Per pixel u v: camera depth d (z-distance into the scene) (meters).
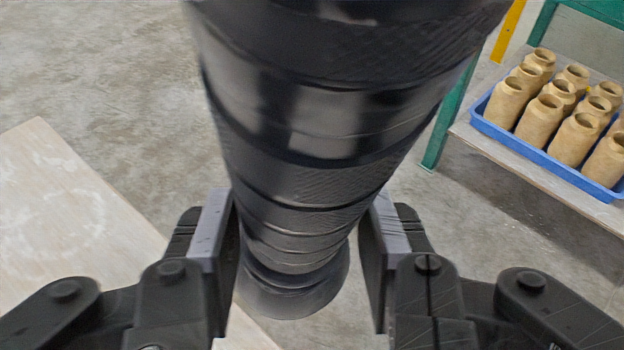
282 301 0.198
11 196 0.393
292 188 0.069
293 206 0.080
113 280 0.352
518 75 1.363
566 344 0.078
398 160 0.069
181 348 0.071
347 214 0.087
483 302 0.095
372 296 0.117
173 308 0.086
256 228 0.109
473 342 0.071
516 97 1.300
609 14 0.956
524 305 0.086
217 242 0.108
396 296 0.089
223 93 0.055
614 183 1.248
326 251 0.126
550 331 0.081
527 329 0.086
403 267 0.097
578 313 0.084
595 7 0.966
